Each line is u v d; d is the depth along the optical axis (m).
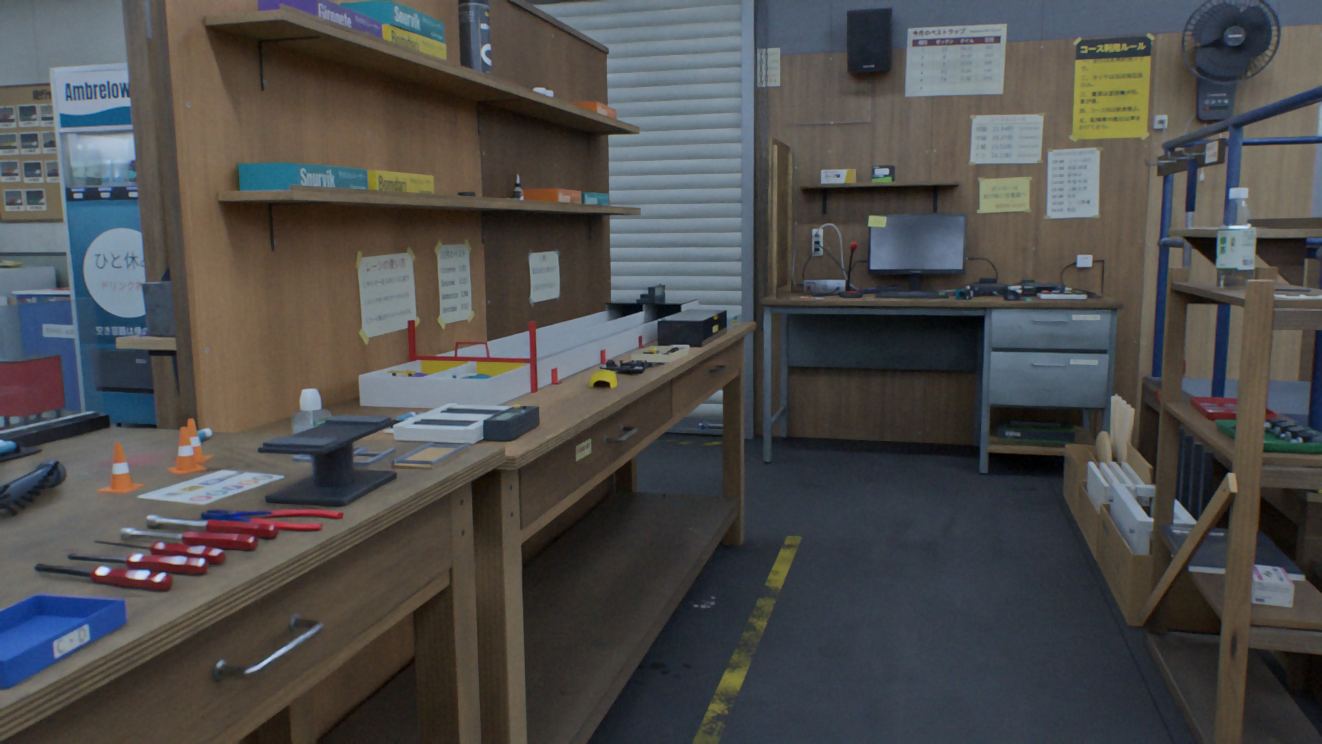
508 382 1.712
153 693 0.741
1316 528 2.093
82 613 0.710
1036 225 4.368
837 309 4.088
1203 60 3.941
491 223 2.348
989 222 4.418
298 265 1.631
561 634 2.094
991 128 4.358
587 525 2.865
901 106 4.449
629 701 2.127
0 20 5.685
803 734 1.981
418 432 1.391
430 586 1.169
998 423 4.244
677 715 2.064
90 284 4.863
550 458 1.519
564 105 2.436
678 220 4.743
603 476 1.794
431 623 1.233
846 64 4.487
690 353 2.363
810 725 2.016
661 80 4.668
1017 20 4.274
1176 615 2.468
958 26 4.338
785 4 4.521
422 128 2.017
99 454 1.252
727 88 4.592
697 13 4.581
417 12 1.761
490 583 1.374
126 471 1.076
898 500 3.668
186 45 1.374
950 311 3.970
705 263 4.739
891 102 4.458
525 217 2.545
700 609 2.638
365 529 0.956
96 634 0.677
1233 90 4.050
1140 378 4.341
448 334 2.151
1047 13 4.240
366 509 0.990
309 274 1.661
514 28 2.447
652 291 2.980
